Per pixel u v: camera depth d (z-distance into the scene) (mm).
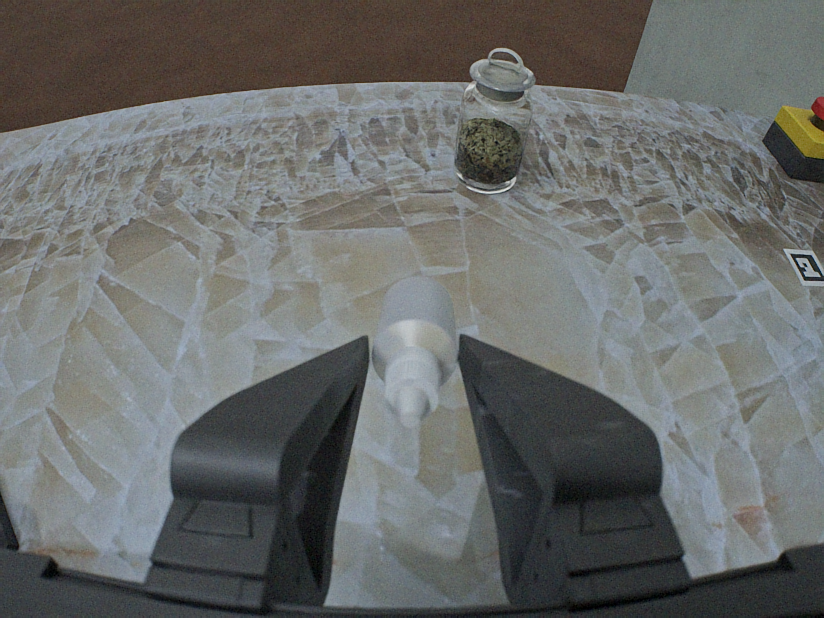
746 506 236
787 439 259
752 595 53
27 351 285
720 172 414
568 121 444
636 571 59
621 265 338
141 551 219
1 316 301
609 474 69
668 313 315
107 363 283
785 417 268
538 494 104
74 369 279
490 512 240
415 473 252
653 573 58
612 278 331
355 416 128
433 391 125
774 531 226
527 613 59
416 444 261
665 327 308
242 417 81
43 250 340
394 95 460
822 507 232
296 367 110
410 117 437
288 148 408
